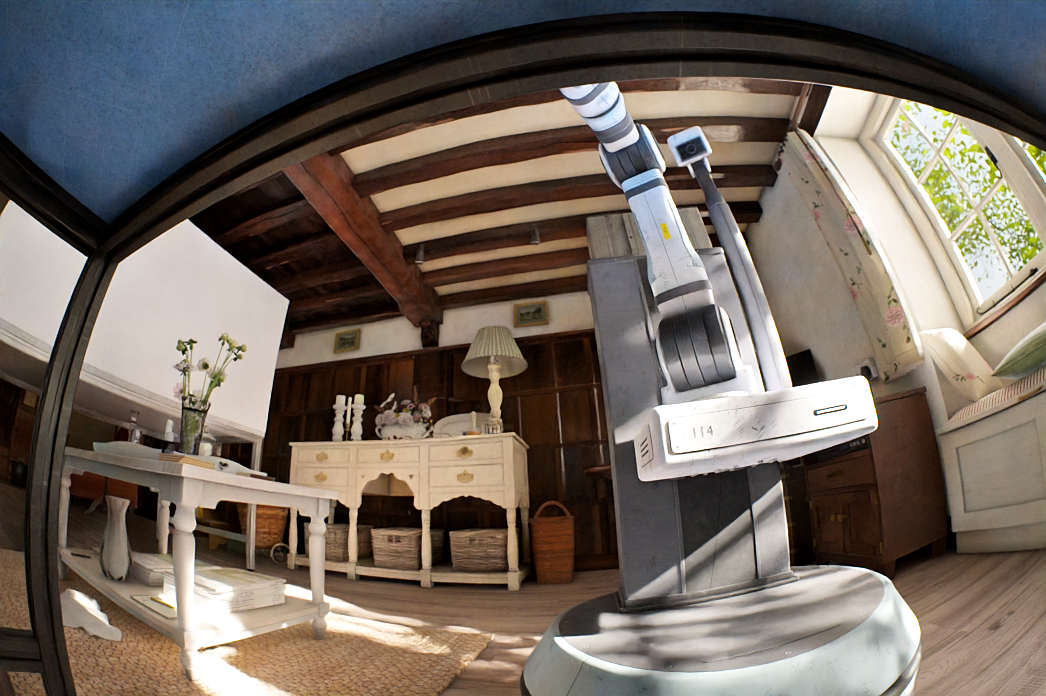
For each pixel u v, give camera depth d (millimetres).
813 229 1587
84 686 216
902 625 220
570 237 2397
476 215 2314
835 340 1546
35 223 695
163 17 141
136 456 745
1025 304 515
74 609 429
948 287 935
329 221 1953
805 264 1733
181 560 540
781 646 265
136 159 255
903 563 806
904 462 847
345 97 229
